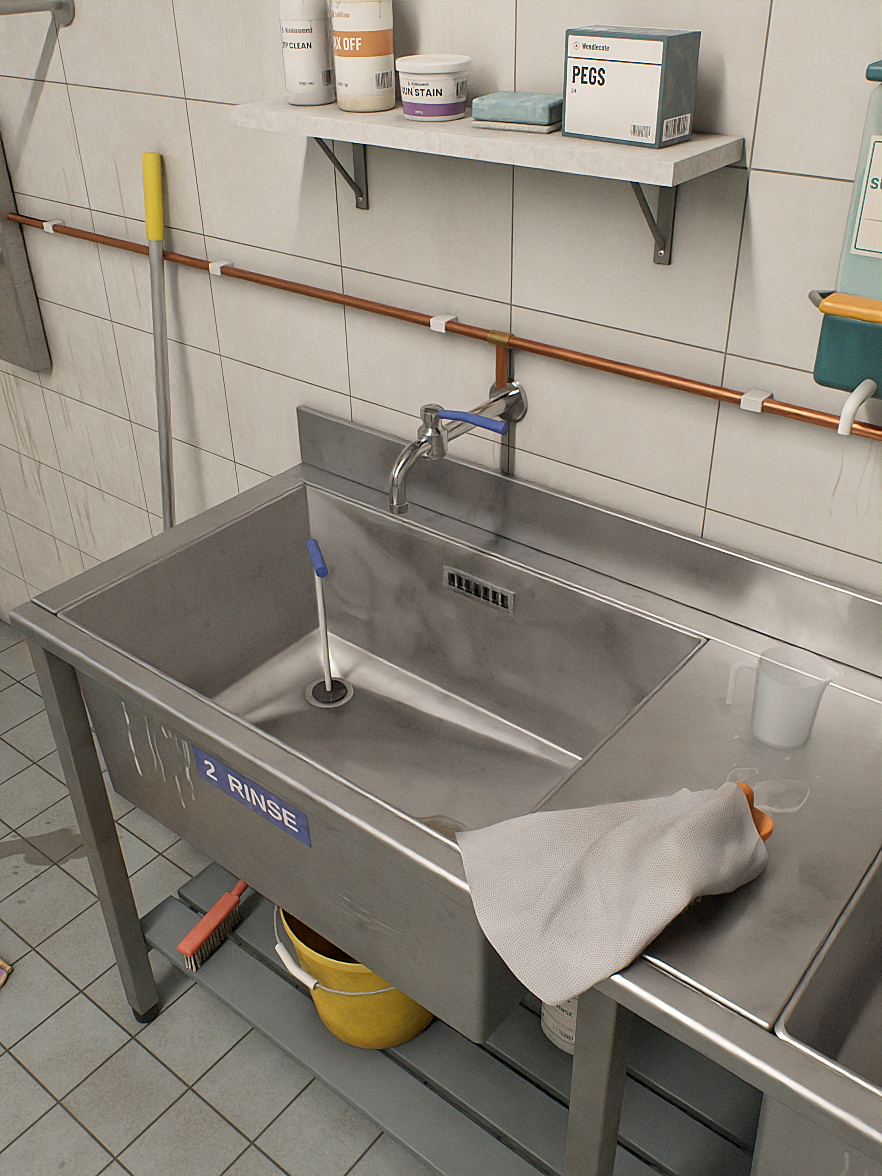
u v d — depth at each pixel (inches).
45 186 75.60
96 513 91.74
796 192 42.93
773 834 41.35
